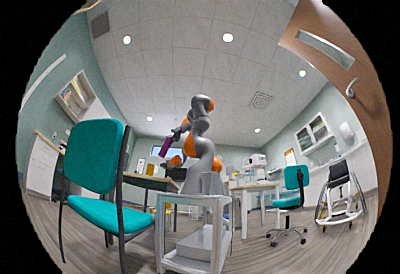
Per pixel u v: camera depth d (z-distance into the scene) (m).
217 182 0.661
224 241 0.735
